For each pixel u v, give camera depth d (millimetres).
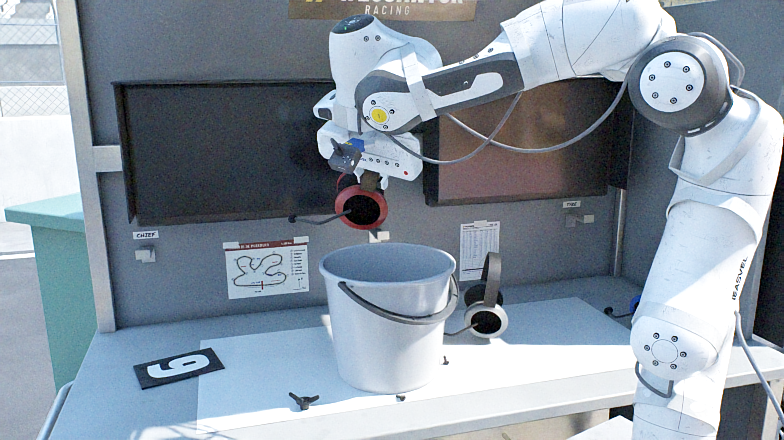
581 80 1659
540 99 1639
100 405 1199
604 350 1411
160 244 1539
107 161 1430
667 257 810
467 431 1149
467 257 1777
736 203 747
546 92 1639
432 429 1127
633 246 1833
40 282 1885
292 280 1652
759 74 1367
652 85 717
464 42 1626
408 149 1007
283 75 1523
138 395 1234
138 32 1415
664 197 1689
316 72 1542
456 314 1622
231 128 1446
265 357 1389
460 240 1758
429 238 1731
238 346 1444
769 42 1337
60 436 1098
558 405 1192
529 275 1847
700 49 698
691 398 848
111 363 1369
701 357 751
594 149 1718
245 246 1597
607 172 1747
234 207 1490
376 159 1099
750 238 770
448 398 1215
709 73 695
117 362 1374
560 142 1685
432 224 1724
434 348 1243
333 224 1647
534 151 924
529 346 1434
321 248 1653
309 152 1508
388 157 1086
